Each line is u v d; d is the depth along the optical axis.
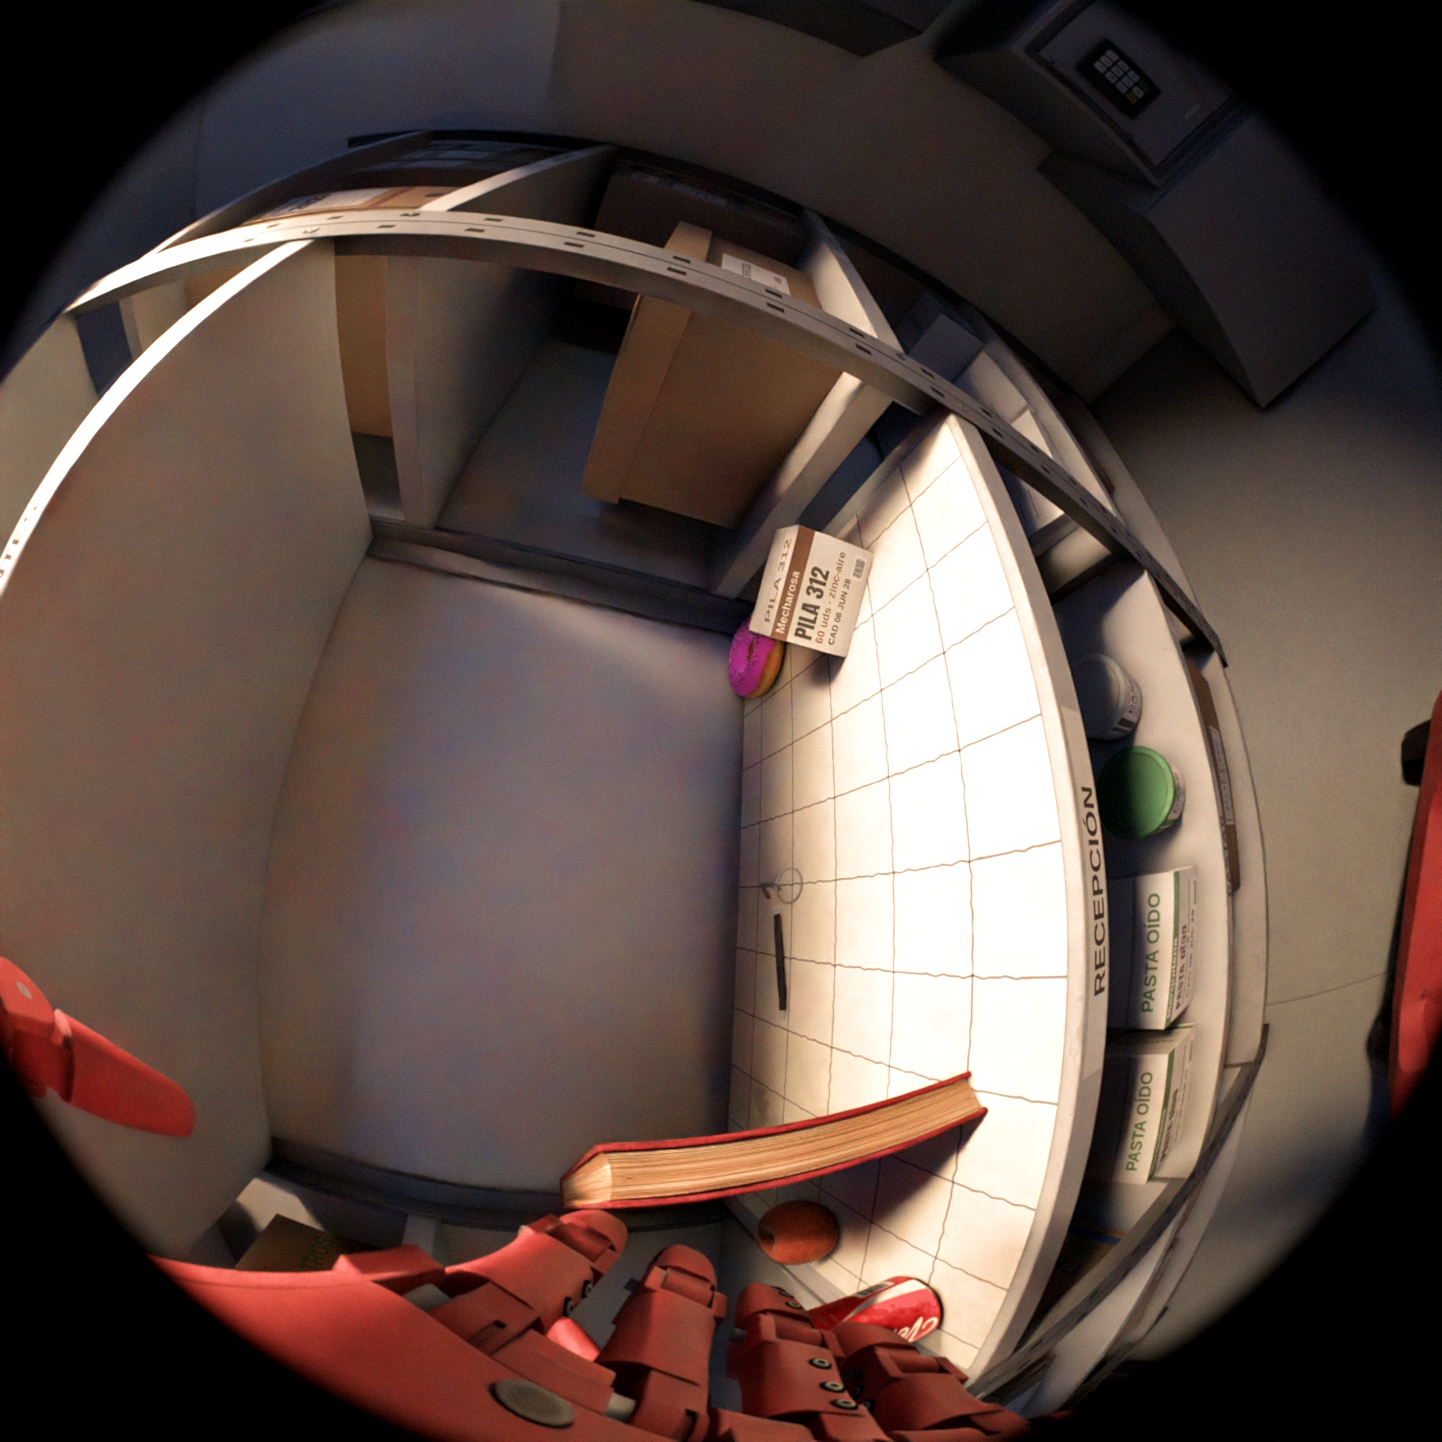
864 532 0.438
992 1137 0.168
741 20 0.250
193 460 0.161
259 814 0.333
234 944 0.262
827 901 0.382
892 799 0.339
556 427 0.729
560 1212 0.312
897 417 1.017
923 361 0.804
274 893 0.351
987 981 0.219
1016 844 0.230
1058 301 0.743
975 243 0.676
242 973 0.265
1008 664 0.262
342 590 0.469
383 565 0.533
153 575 0.154
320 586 0.410
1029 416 0.582
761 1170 0.141
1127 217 0.330
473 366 0.476
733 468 0.521
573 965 0.461
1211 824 0.334
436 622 0.539
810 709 0.476
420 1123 0.318
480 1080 0.369
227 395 0.168
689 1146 0.147
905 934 0.291
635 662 0.625
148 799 0.167
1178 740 0.396
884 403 0.373
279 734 0.369
